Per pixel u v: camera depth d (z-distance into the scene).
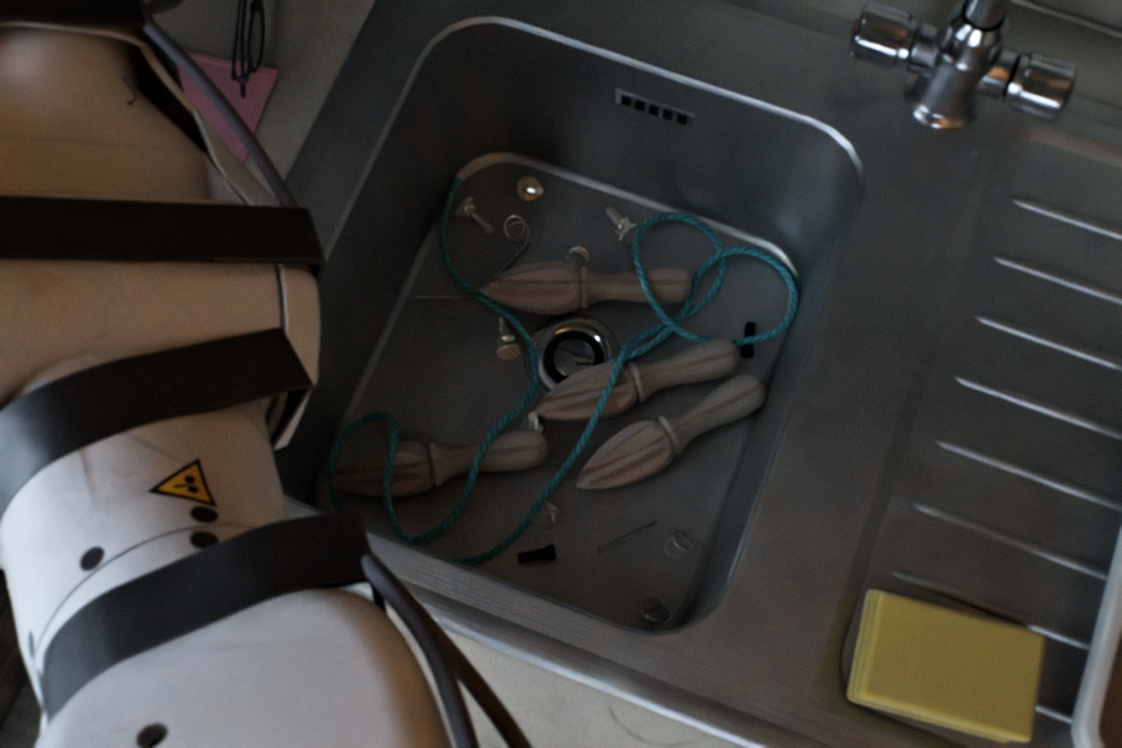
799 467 0.884
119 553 0.399
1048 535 0.875
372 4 1.005
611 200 1.130
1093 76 0.983
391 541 0.869
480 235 1.120
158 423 0.431
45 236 0.434
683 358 1.054
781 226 1.090
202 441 0.435
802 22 0.995
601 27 0.995
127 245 0.446
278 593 0.362
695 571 1.026
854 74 0.981
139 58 0.561
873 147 0.962
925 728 0.836
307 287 0.479
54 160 0.495
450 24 0.997
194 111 0.534
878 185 0.952
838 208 1.002
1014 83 0.915
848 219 0.971
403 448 1.028
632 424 1.037
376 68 0.984
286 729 0.318
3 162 0.485
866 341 0.913
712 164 1.056
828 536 0.869
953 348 0.918
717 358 1.052
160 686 0.335
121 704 0.333
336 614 0.344
